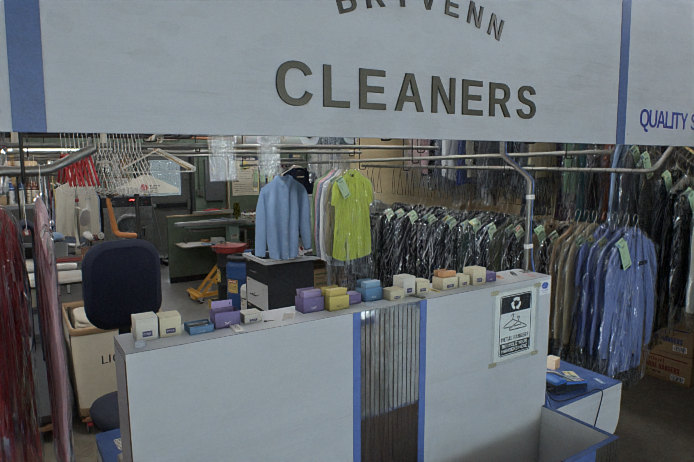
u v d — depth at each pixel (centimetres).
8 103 115.6
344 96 161.2
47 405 344.2
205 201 1051.6
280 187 482.6
